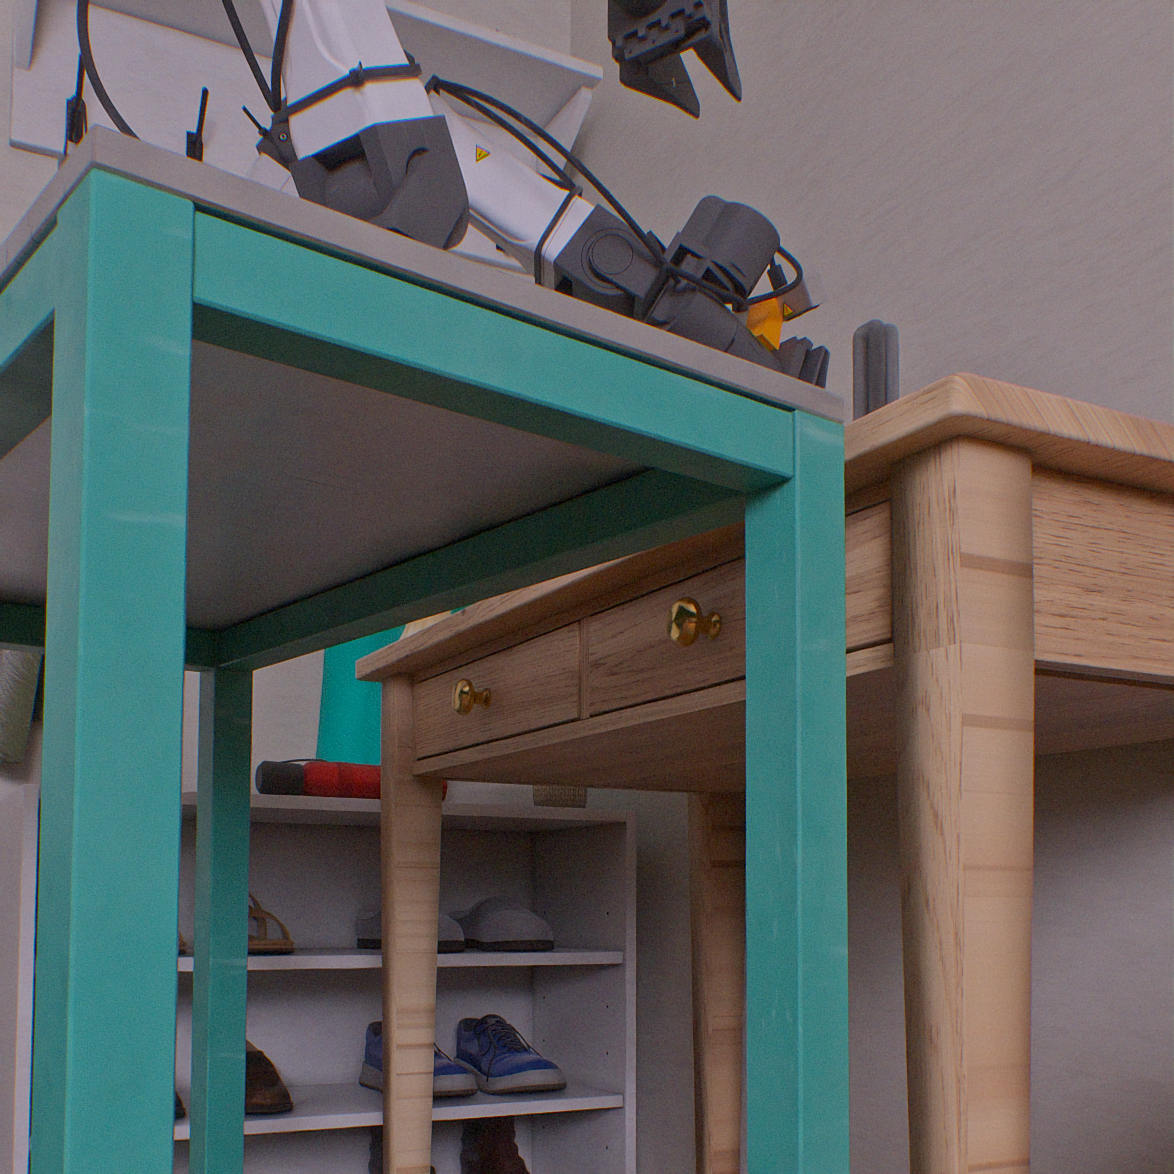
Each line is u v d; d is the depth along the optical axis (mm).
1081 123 1257
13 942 1505
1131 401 1197
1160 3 1183
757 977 697
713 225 1051
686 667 951
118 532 468
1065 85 1275
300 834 1892
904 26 1481
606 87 2090
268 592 1109
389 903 1434
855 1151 1493
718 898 1603
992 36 1362
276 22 700
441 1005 1978
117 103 1841
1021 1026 704
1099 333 1230
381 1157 1838
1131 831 1182
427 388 573
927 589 717
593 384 609
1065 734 1058
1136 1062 1170
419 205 705
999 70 1352
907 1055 724
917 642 723
